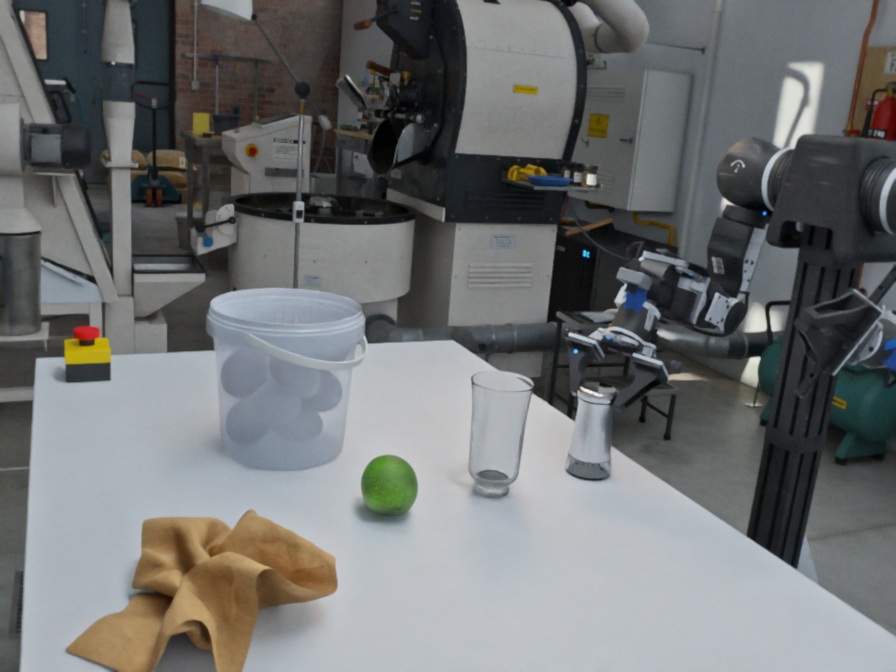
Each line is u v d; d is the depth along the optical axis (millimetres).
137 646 731
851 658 804
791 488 1275
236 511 991
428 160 3538
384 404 1378
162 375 1427
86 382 1364
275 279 3282
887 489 3136
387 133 3769
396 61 3846
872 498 3047
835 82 3723
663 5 4787
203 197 5566
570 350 1190
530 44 3367
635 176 4598
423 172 3592
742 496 2979
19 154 2527
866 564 2568
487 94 3302
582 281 4471
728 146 4352
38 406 1250
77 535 909
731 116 4324
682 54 4654
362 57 9723
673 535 1020
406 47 3520
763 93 4117
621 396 1129
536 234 3647
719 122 4406
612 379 3448
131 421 1224
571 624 825
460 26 3241
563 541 984
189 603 699
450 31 3294
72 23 9440
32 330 2768
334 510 1013
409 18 3417
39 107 2751
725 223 1326
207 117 5758
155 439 1170
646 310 1161
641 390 1142
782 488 1295
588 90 4925
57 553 871
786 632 839
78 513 955
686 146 4651
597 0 3758
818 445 1277
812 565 1357
